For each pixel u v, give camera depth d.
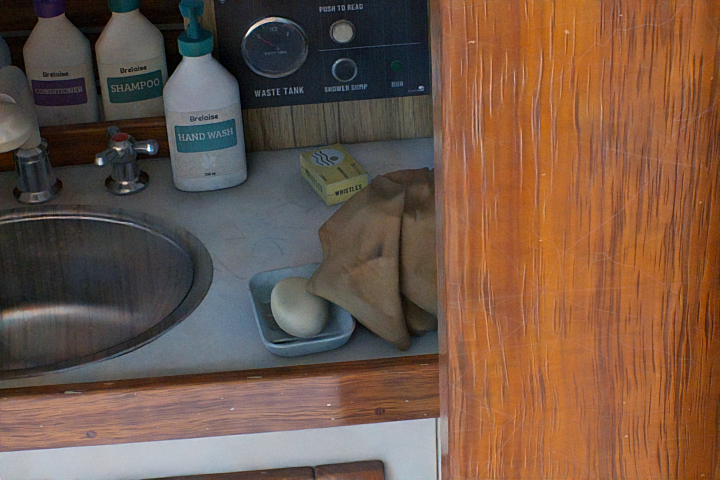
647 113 0.370
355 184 1.560
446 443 0.429
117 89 1.649
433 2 0.364
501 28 0.354
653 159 0.377
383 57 1.603
